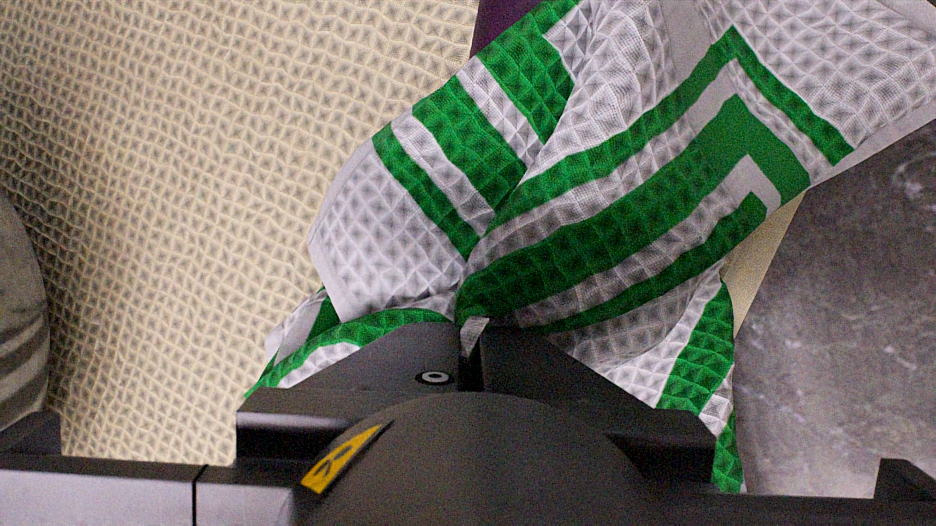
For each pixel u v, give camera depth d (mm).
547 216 172
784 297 217
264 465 103
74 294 326
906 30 191
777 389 219
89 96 318
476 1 247
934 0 199
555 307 179
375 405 110
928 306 203
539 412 88
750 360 221
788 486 219
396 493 67
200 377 300
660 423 109
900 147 204
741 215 184
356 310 210
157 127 304
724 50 200
